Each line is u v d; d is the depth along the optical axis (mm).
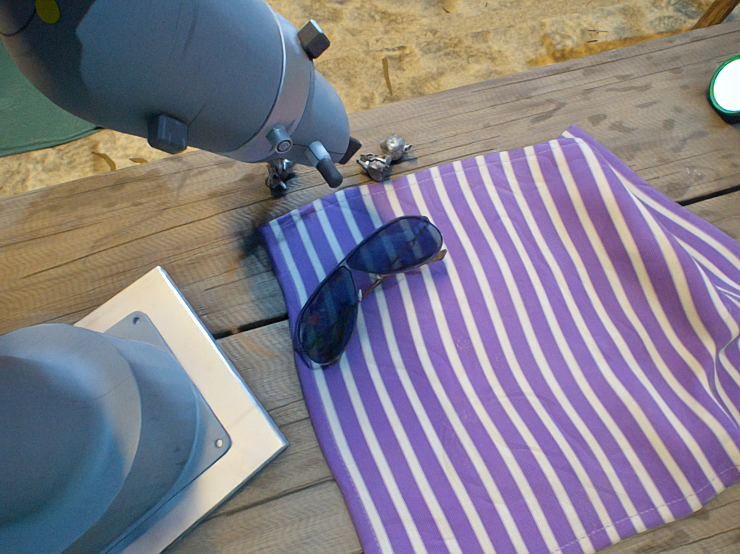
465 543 280
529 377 314
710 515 287
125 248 346
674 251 310
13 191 1220
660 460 292
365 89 1340
